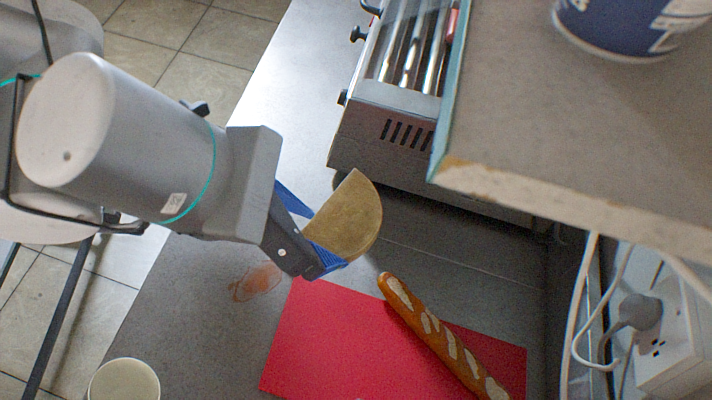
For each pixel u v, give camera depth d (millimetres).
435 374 826
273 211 557
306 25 1361
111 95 383
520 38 359
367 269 939
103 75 387
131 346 844
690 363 561
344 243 668
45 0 522
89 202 470
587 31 346
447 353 821
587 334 759
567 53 350
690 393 590
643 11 320
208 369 825
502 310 899
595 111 318
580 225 293
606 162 293
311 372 822
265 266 937
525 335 873
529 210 299
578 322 792
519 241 983
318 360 834
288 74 1245
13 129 461
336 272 934
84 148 377
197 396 800
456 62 348
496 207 974
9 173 447
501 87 328
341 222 680
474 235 989
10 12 494
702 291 362
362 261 949
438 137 322
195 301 893
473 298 911
